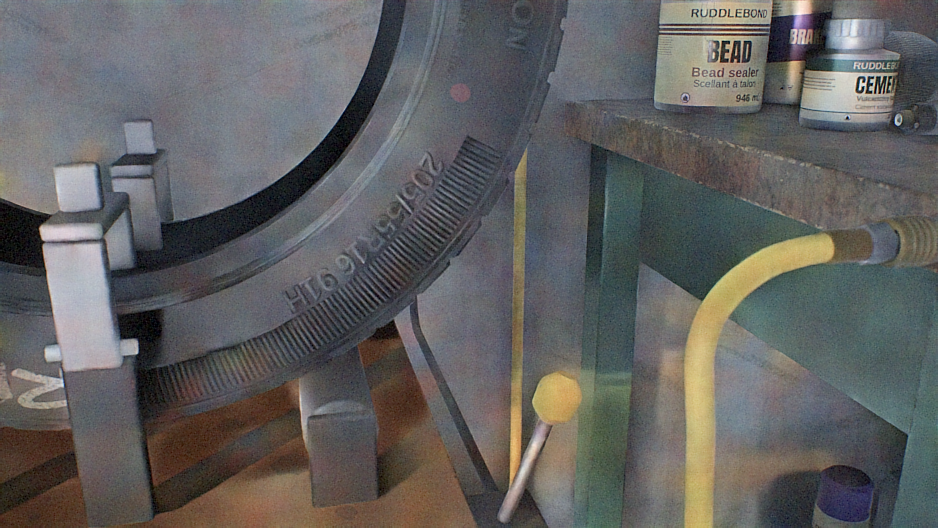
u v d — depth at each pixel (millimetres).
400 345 764
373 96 640
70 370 438
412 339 958
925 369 441
